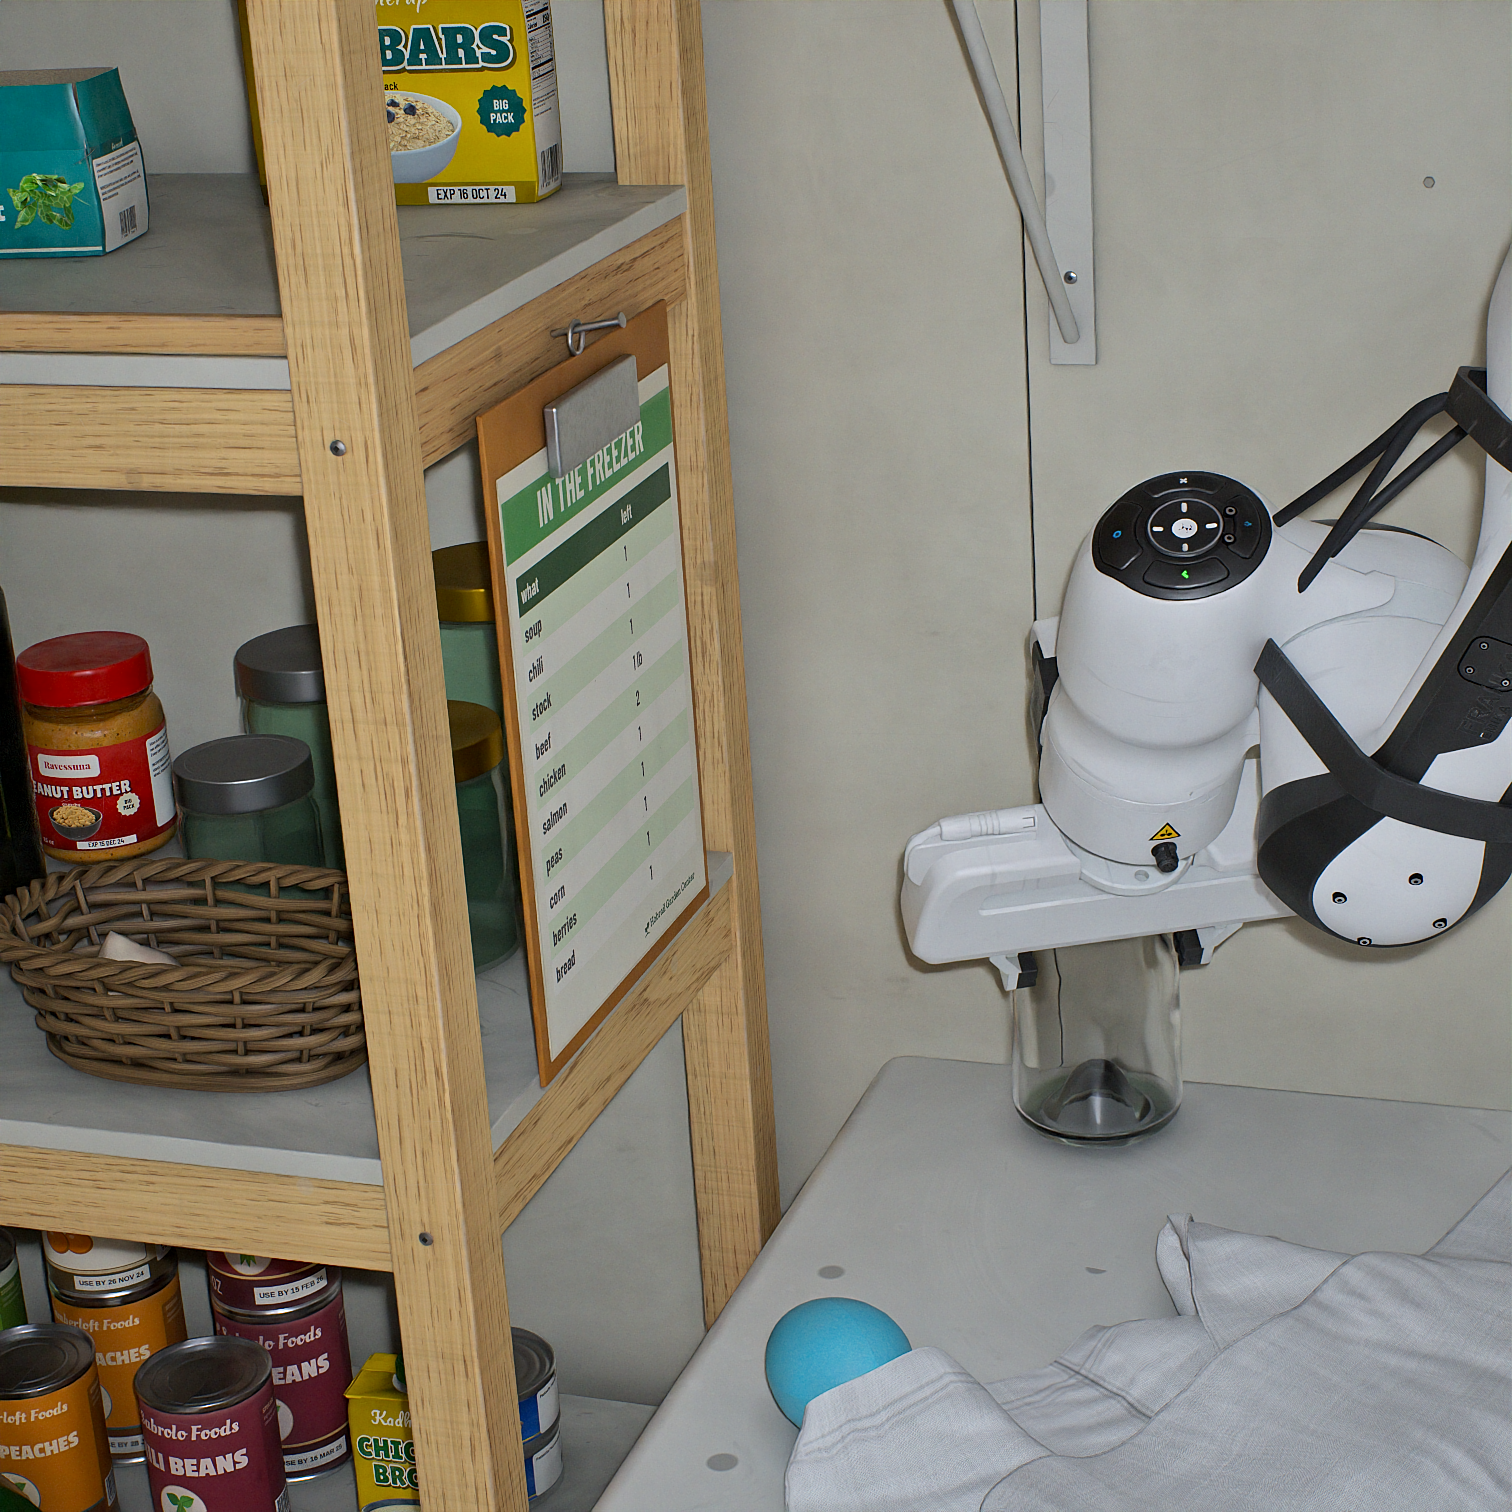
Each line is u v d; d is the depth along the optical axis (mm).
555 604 1409
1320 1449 1249
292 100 1216
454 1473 1431
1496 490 1145
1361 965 1667
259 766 1589
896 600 1679
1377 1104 1568
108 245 1488
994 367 1616
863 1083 1791
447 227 1501
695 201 1581
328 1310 1811
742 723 1696
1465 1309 1342
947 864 1411
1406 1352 1320
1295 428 1576
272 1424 1744
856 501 1667
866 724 1711
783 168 1615
